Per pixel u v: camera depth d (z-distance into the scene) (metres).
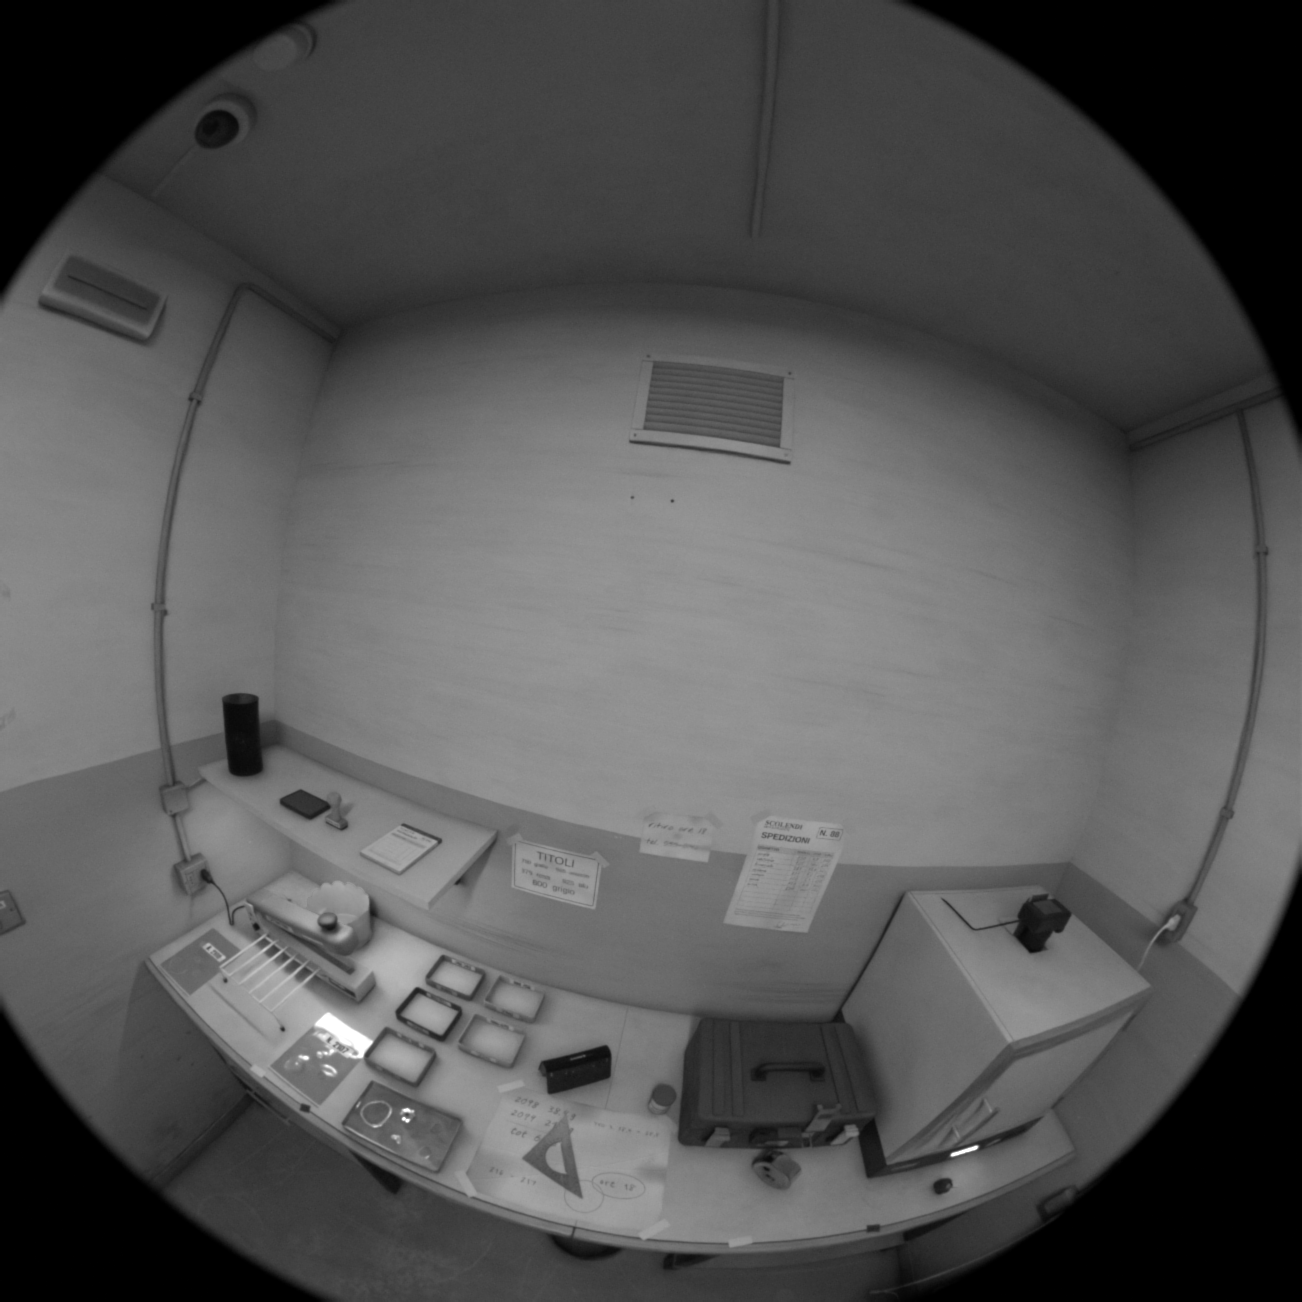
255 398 0.700
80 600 0.382
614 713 0.816
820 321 0.673
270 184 0.286
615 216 0.527
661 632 0.789
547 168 0.407
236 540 0.780
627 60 0.185
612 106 0.273
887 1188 0.256
